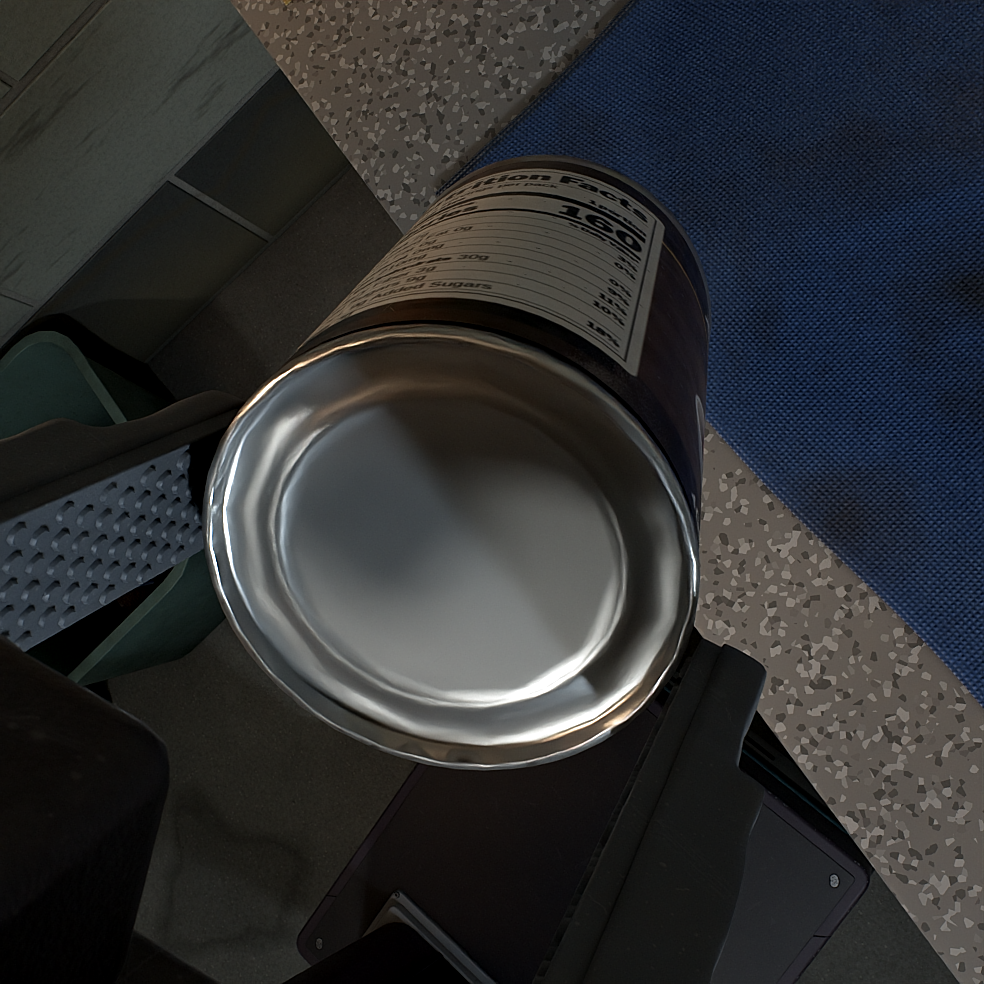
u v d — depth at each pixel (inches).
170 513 6.57
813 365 12.79
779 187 13.15
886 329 12.56
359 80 15.36
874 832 12.09
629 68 13.94
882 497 12.37
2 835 2.09
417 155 14.92
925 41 12.74
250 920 54.78
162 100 46.11
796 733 12.48
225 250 56.46
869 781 12.16
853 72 12.99
